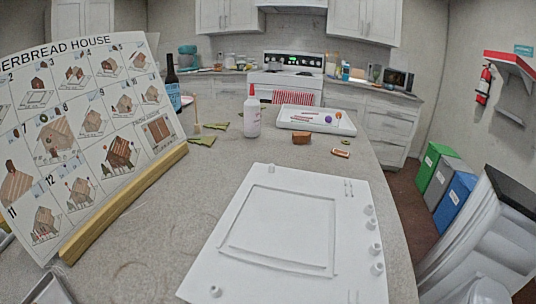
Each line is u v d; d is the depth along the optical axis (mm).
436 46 1505
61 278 128
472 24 855
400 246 208
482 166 972
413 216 1360
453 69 1387
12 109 106
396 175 1924
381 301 145
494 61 578
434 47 1524
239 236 227
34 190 137
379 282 166
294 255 204
